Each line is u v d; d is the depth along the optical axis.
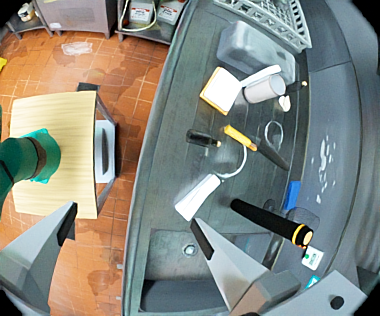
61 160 0.476
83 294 1.178
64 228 0.062
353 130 0.442
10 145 0.239
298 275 0.520
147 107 1.305
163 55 1.308
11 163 0.232
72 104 0.476
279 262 0.649
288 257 0.613
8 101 0.885
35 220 1.047
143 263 0.491
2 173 0.194
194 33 0.495
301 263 0.535
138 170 0.471
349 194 0.427
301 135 0.663
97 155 0.990
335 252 0.411
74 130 0.485
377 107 0.332
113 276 1.281
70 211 0.075
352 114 0.446
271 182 0.624
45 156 0.380
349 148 0.458
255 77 0.477
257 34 0.461
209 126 0.533
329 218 0.488
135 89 1.267
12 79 0.867
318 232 0.516
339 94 0.507
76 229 1.178
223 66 0.536
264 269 0.059
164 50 1.306
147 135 0.469
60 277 1.106
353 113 0.441
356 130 0.428
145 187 0.475
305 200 0.628
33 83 0.974
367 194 0.364
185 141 0.513
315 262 0.460
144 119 1.305
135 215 0.467
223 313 0.721
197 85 0.514
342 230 0.412
